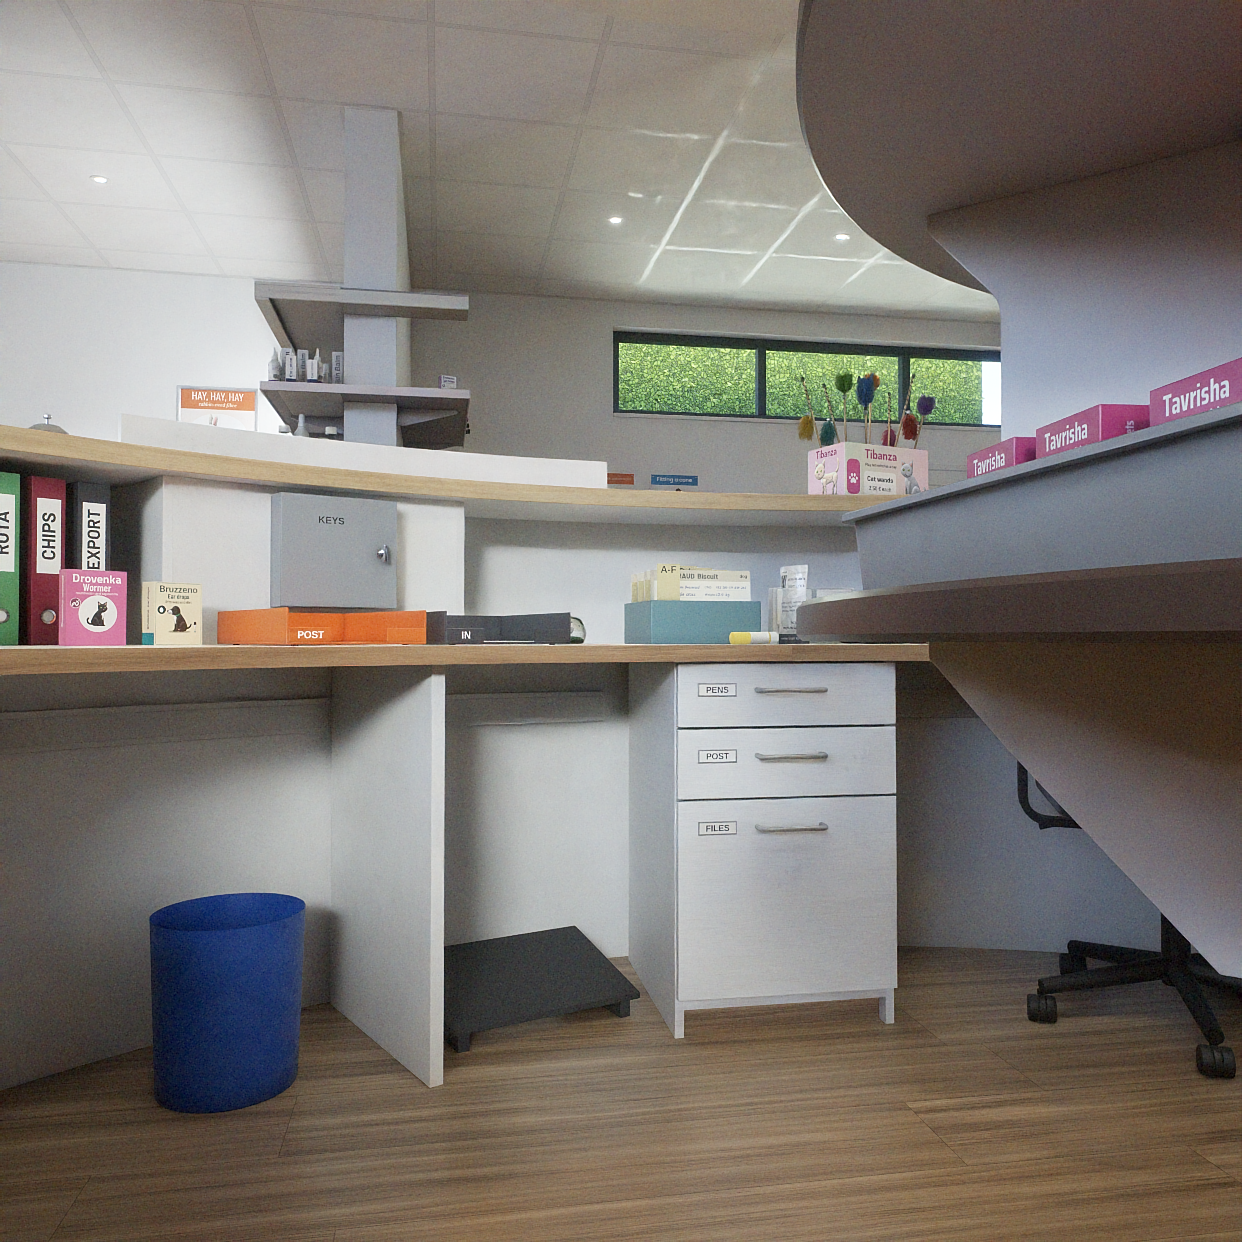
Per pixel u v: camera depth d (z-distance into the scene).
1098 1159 1.489
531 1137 1.549
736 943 1.933
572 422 6.320
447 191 4.840
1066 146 0.625
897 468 2.612
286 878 2.077
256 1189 1.407
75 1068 1.804
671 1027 1.957
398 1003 1.829
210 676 1.986
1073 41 0.516
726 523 2.739
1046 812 2.475
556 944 2.195
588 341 6.347
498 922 2.320
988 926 2.494
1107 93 0.565
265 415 5.993
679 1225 1.319
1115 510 0.362
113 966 1.857
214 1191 1.402
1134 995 2.171
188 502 1.962
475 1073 1.776
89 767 1.830
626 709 2.439
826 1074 1.773
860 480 2.558
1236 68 0.542
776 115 4.141
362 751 1.984
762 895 1.944
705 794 1.927
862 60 0.532
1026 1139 1.547
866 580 0.558
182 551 1.953
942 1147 1.521
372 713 1.945
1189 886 0.627
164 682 1.927
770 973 1.944
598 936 2.409
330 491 2.144
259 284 3.842
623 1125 1.587
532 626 2.094
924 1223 1.325
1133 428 0.441
